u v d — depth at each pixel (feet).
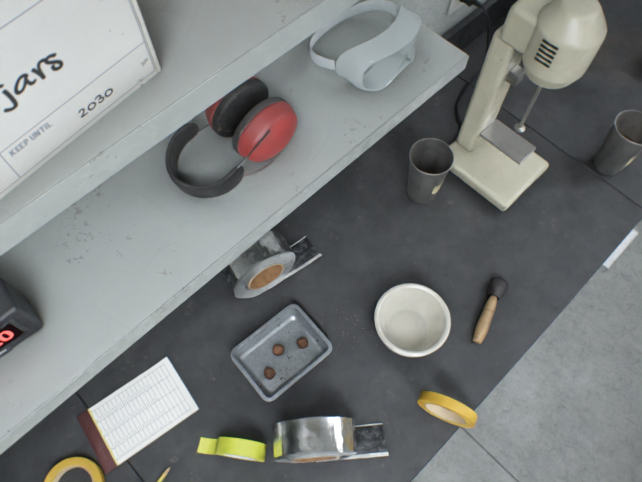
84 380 2.240
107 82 1.456
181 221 2.488
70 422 3.490
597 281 7.034
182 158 2.640
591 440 6.179
